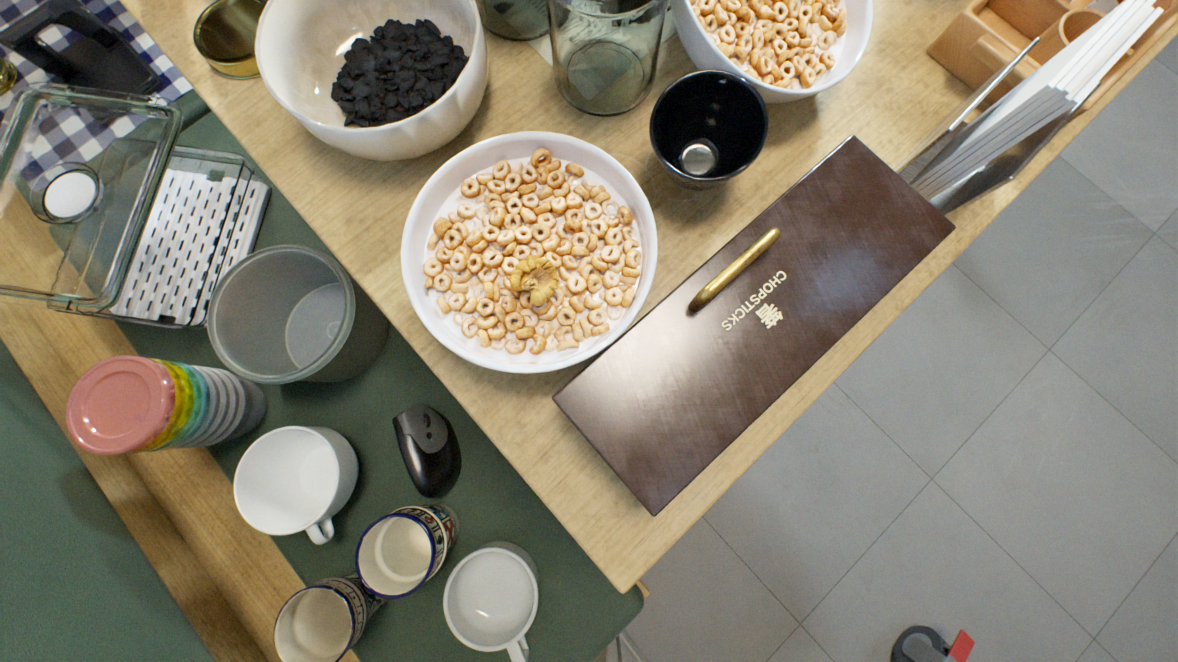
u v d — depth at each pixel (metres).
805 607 0.947
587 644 0.535
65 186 0.483
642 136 0.360
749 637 0.936
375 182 0.352
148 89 0.674
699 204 0.348
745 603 0.949
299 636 0.453
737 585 0.956
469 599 0.535
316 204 0.348
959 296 1.080
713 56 0.292
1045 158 0.356
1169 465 1.004
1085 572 0.961
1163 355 1.052
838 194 0.284
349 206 0.348
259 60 0.302
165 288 0.614
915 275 0.337
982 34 0.337
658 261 0.339
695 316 0.268
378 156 0.320
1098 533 0.976
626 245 0.289
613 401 0.258
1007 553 0.968
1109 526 0.979
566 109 0.365
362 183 0.352
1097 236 1.110
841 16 0.329
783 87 0.309
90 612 0.415
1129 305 1.076
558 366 0.261
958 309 1.074
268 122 0.362
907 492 0.992
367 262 0.339
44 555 0.418
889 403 1.031
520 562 0.504
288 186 0.351
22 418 0.492
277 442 0.524
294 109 0.318
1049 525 0.979
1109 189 1.135
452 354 0.325
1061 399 1.032
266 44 0.312
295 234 0.637
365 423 0.585
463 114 0.321
